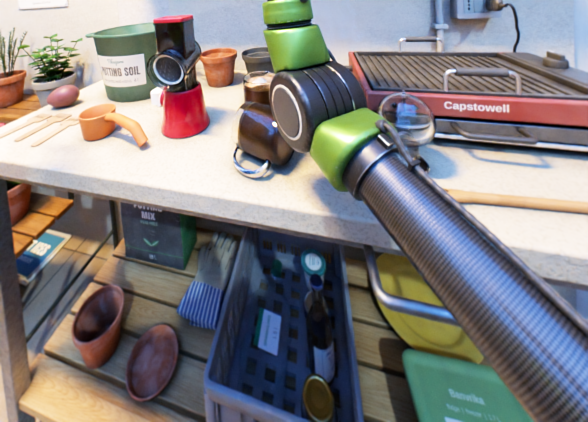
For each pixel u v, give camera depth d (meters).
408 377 0.527
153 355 0.640
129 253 0.886
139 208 0.856
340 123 0.271
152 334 0.675
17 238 0.764
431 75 0.530
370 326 0.668
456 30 0.746
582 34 0.676
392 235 0.212
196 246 0.911
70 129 0.585
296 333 0.665
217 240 0.910
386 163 0.233
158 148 0.488
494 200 0.316
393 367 0.595
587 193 0.326
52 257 1.118
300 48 0.331
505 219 0.300
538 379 0.136
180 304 0.729
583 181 0.344
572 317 0.145
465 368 0.533
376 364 0.602
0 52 1.136
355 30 0.821
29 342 0.847
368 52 0.699
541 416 0.134
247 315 0.700
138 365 0.624
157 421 0.544
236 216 0.359
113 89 0.711
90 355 0.615
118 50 0.684
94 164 0.454
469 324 0.162
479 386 0.511
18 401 0.585
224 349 0.580
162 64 0.546
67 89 0.704
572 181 0.345
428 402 0.496
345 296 0.603
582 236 0.275
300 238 0.813
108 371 0.622
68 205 0.876
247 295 0.745
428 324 0.658
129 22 1.054
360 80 0.522
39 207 0.874
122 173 0.426
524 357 0.142
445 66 0.570
